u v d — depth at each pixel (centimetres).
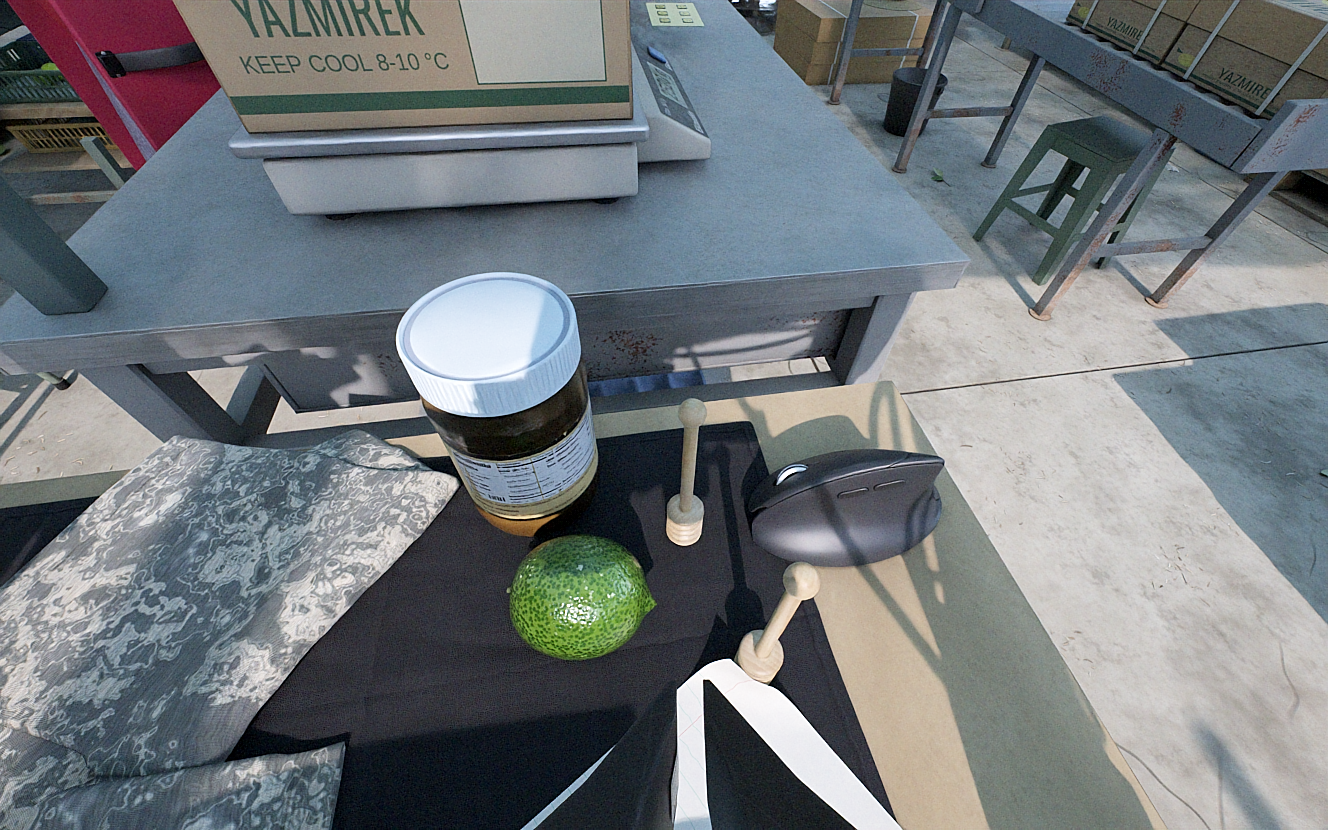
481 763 22.7
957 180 236.7
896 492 27.0
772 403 37.0
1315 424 147.6
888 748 23.7
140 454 128.0
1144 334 170.7
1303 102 106.9
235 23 34.5
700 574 28.5
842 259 45.3
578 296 41.3
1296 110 107.0
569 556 22.9
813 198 52.0
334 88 38.1
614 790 7.5
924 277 46.5
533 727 23.6
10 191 33.3
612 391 105.9
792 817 6.8
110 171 168.5
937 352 161.7
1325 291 190.0
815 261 44.9
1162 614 110.9
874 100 296.9
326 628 24.8
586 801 7.2
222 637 24.0
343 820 21.2
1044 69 342.9
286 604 24.3
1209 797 90.4
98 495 30.5
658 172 54.5
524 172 44.8
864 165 57.1
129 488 30.3
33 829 19.0
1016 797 22.7
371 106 39.3
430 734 23.3
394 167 42.6
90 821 19.3
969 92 310.4
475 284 23.2
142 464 31.5
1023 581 114.6
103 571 26.6
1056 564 117.4
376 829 21.1
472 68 38.7
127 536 28.1
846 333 57.7
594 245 45.4
